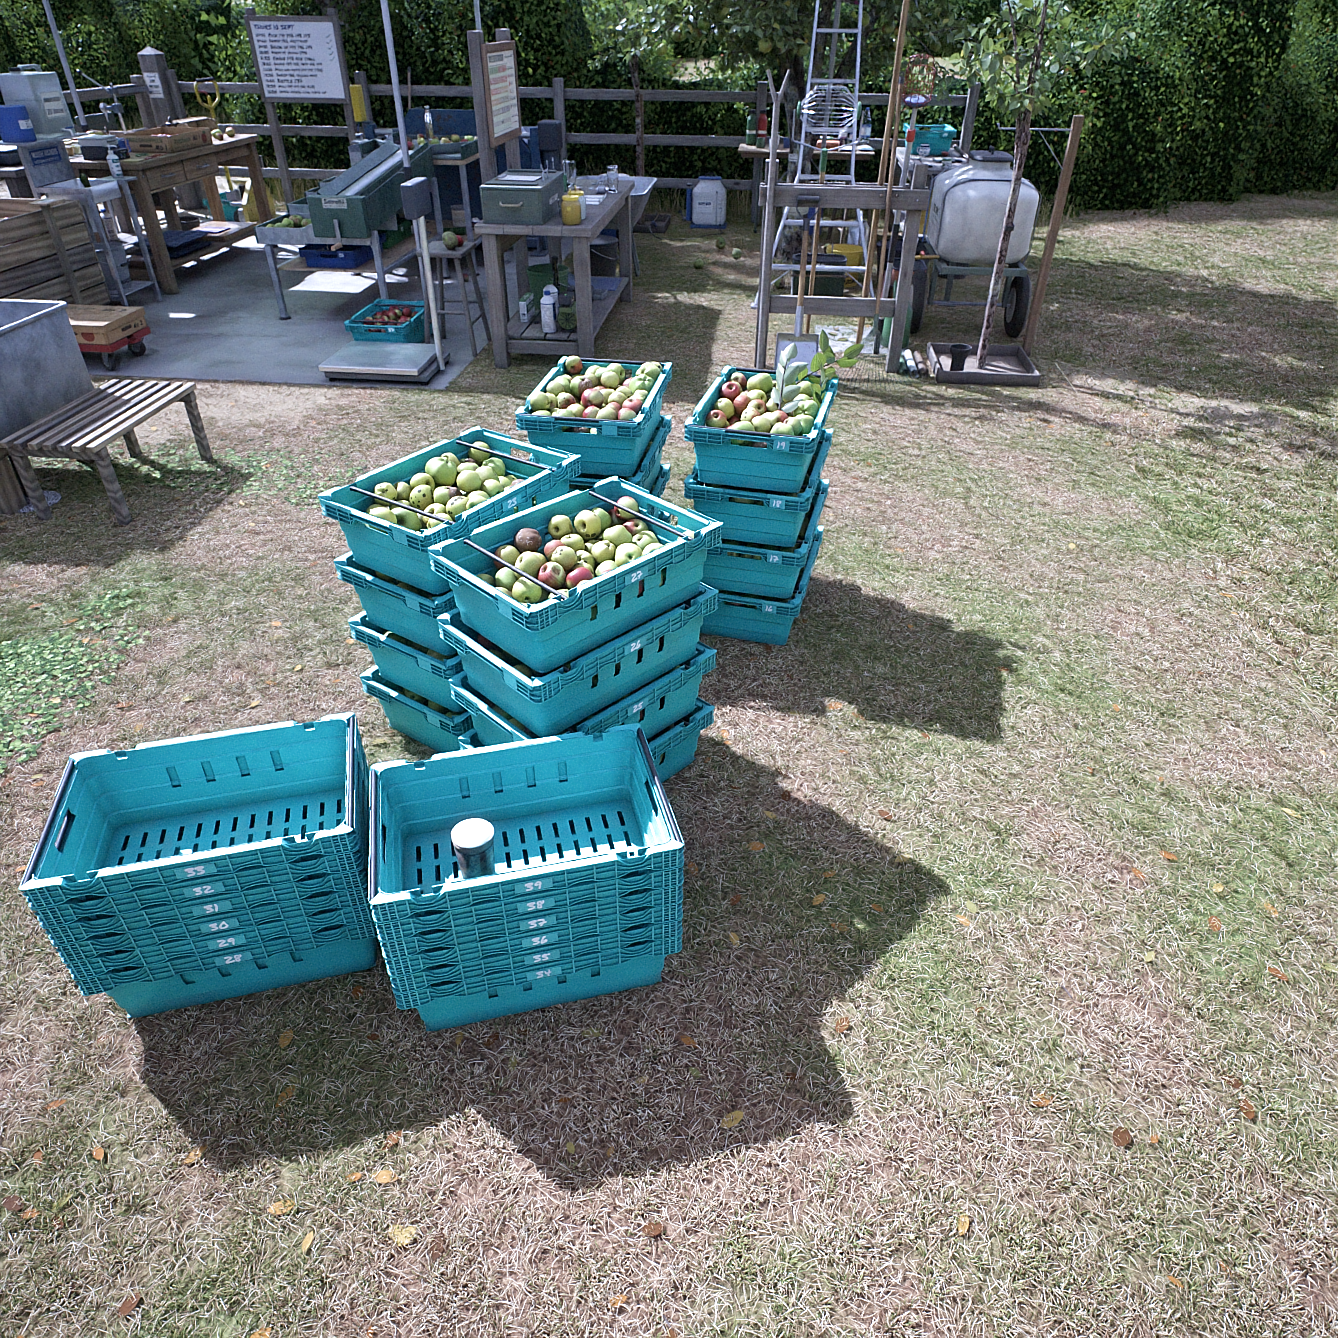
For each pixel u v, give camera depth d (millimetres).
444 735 2665
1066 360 5857
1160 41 9810
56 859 1838
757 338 5588
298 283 7328
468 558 2232
